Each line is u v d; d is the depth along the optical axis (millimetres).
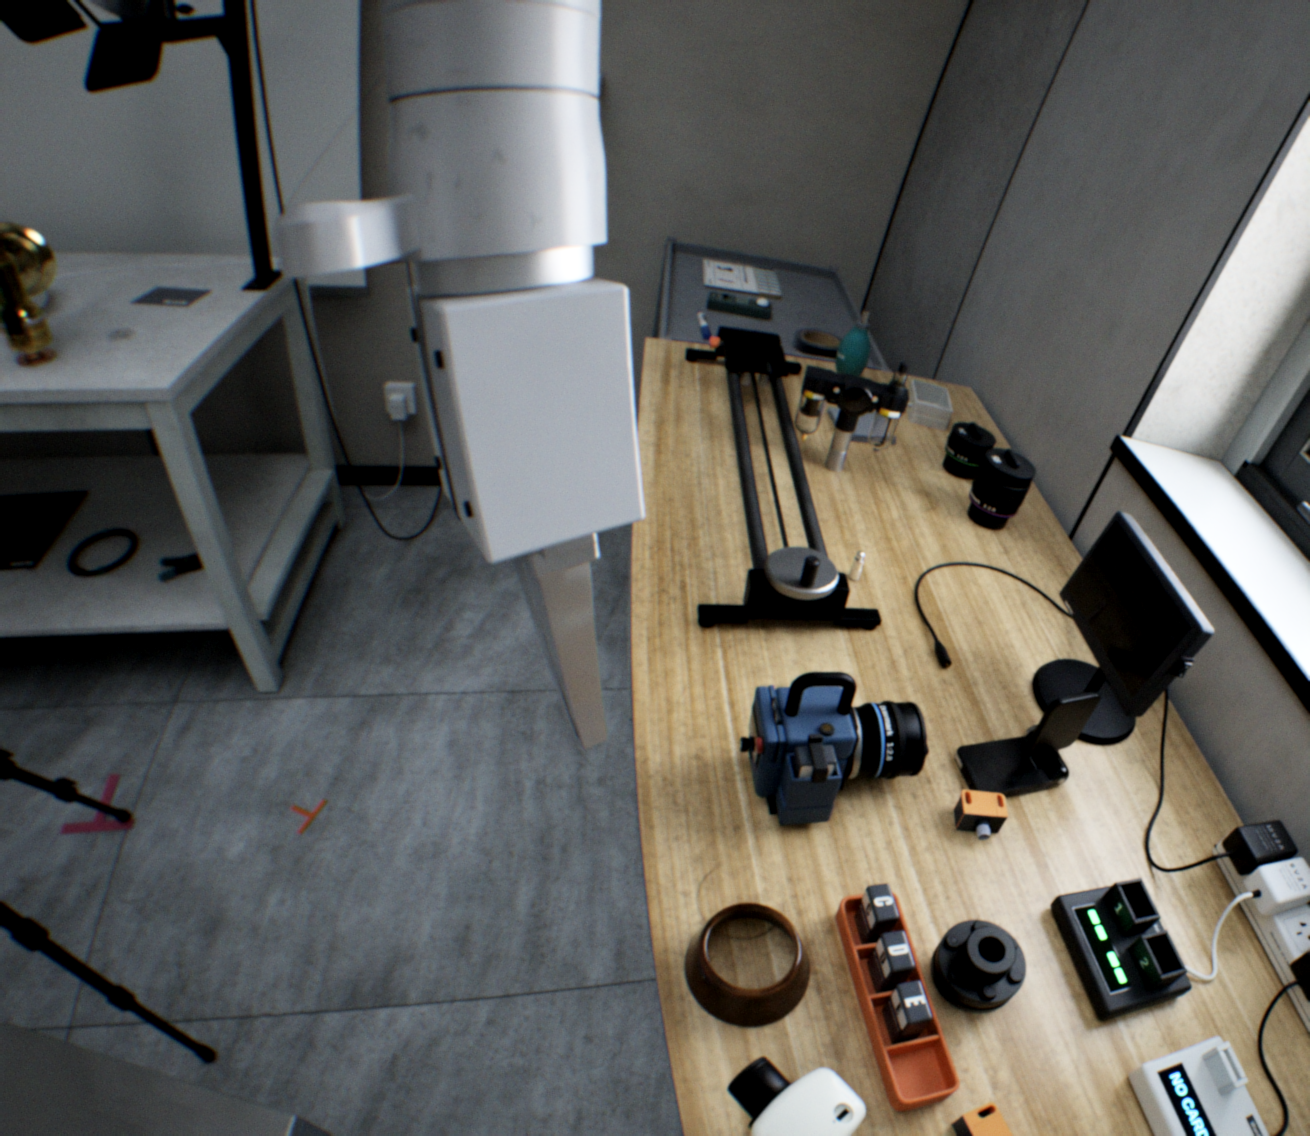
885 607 802
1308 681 731
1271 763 788
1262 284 846
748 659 671
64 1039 627
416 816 1199
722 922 498
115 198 771
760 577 664
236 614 1011
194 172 837
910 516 943
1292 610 823
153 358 703
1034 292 1157
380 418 1530
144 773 926
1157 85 855
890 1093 456
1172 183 852
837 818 600
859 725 579
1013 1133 483
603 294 197
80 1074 297
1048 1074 524
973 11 1347
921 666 763
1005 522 1004
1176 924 672
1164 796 783
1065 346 1086
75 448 1069
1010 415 1237
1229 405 997
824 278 1719
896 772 604
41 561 832
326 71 856
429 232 158
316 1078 838
